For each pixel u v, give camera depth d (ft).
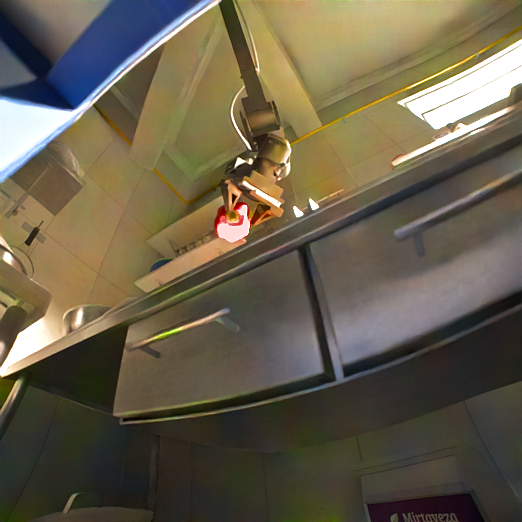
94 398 2.797
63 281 3.414
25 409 2.283
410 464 1.664
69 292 3.440
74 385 2.486
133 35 0.477
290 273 1.067
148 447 3.359
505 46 4.649
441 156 0.942
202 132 7.662
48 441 2.326
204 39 4.480
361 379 0.781
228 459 2.857
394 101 5.548
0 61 0.477
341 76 6.690
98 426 2.896
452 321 0.647
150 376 1.121
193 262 4.231
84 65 0.503
